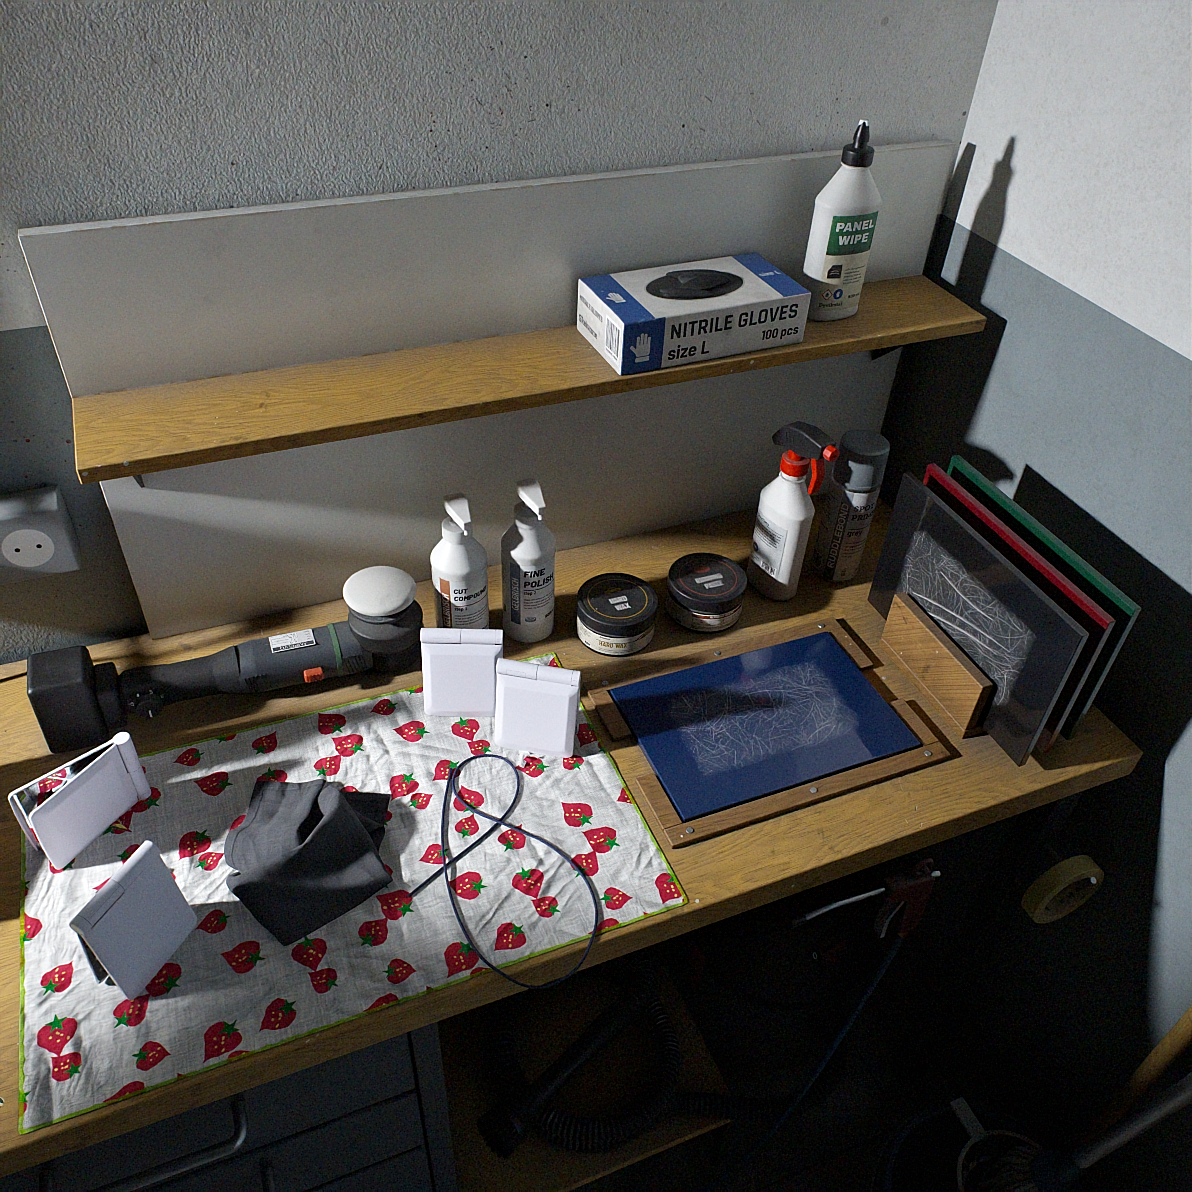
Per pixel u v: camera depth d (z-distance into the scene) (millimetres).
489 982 934
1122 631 1057
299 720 1159
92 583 1201
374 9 942
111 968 871
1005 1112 1639
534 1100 1461
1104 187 1102
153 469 964
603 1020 1574
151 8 877
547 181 1081
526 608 1232
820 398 1420
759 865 1040
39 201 935
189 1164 891
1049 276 1197
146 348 1025
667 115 1112
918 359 1446
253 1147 995
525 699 1092
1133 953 1312
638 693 1201
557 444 1296
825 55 1138
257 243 1003
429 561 1336
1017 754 1131
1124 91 1054
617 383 1106
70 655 1083
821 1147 1694
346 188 1032
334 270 1049
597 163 1116
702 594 1271
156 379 1049
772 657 1256
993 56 1202
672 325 1093
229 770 1101
